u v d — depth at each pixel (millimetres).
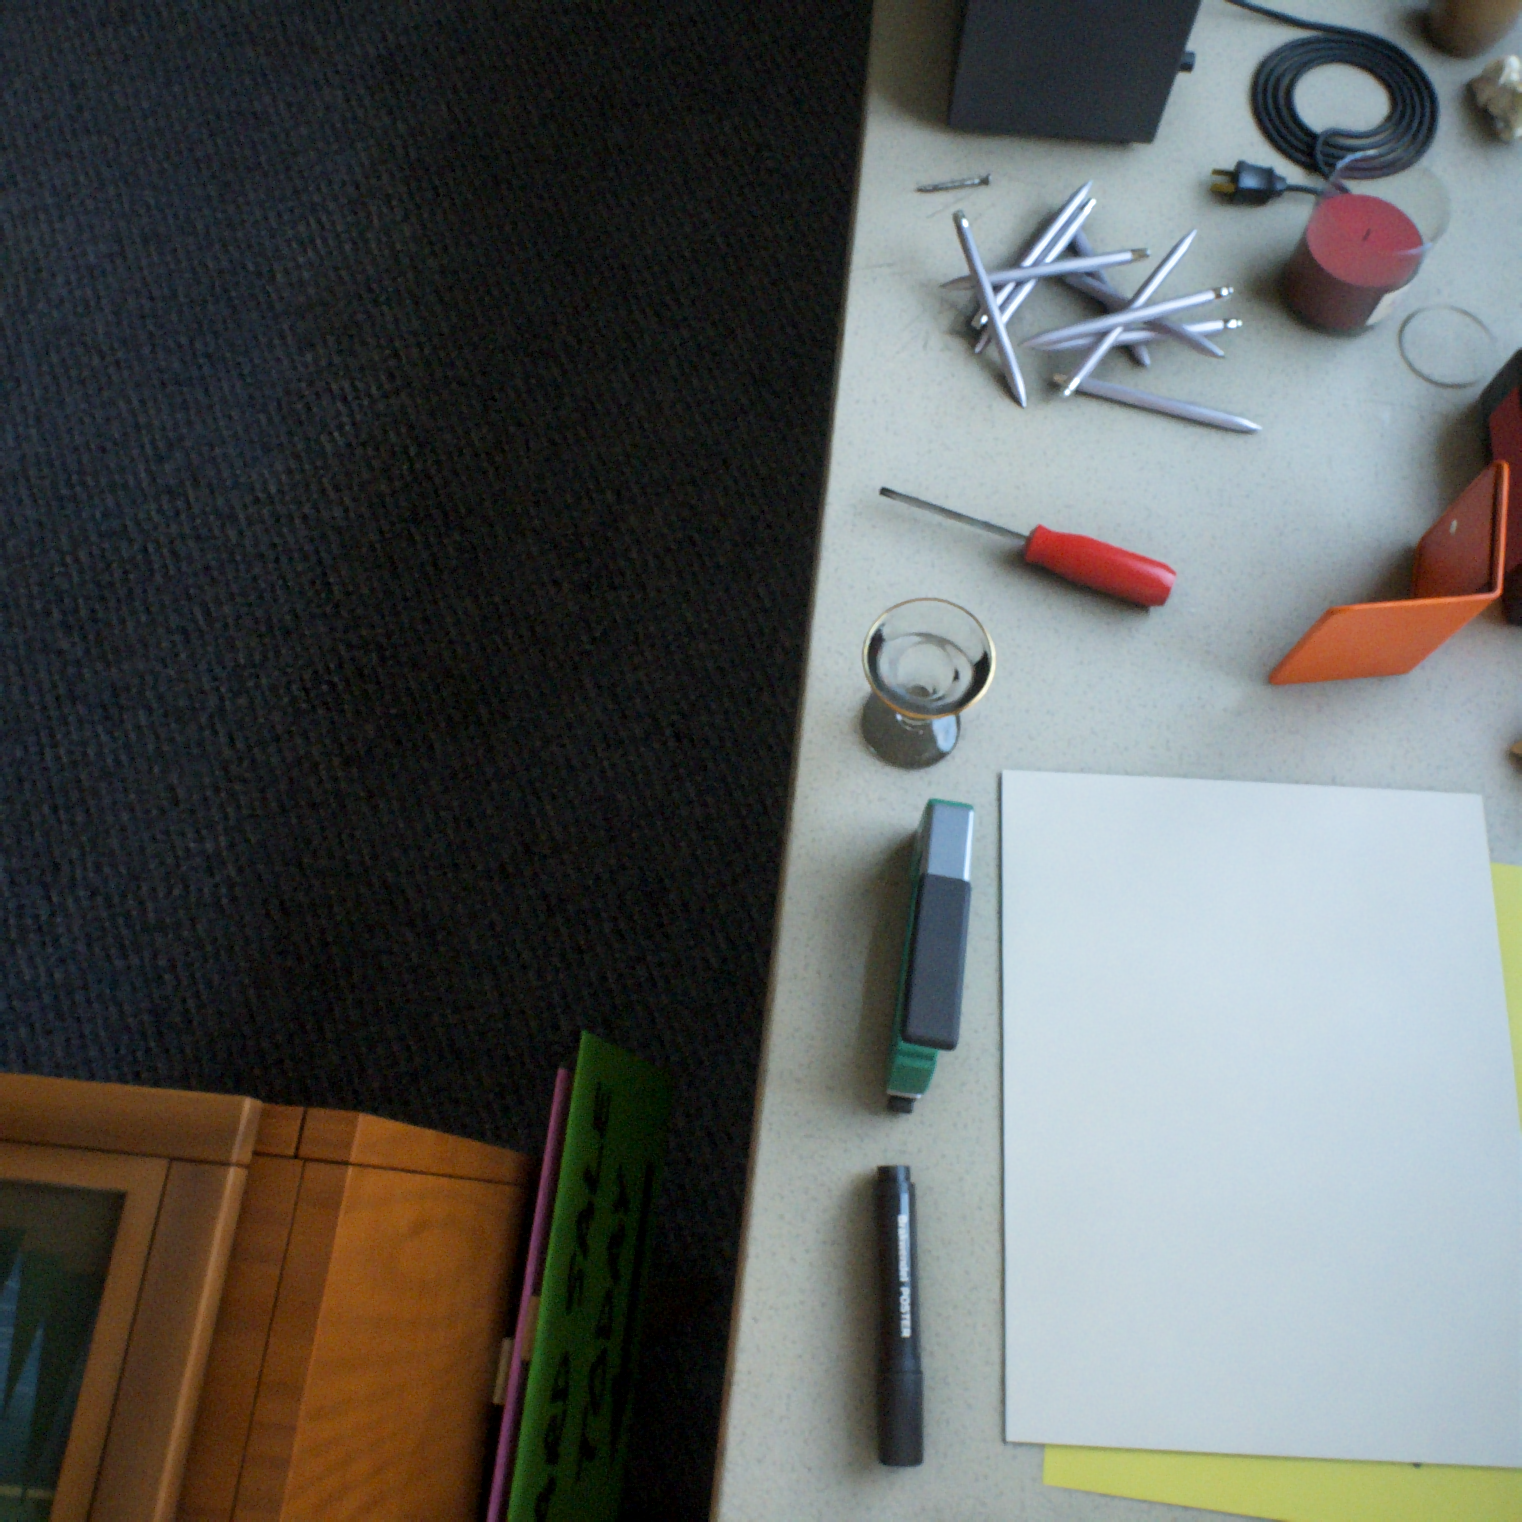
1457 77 987
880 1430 684
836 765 816
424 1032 1495
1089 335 894
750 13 1967
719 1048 1488
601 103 1914
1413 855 795
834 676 835
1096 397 899
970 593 853
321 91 1922
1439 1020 764
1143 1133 744
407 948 1525
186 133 1898
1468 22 961
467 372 1771
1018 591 853
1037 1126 746
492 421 1747
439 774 1592
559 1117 887
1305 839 797
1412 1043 760
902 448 887
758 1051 1487
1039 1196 734
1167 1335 711
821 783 812
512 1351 833
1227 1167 738
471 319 1797
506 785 1587
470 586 1671
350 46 1948
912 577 857
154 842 1566
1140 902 785
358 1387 549
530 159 1882
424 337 1788
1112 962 774
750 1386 706
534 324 1795
